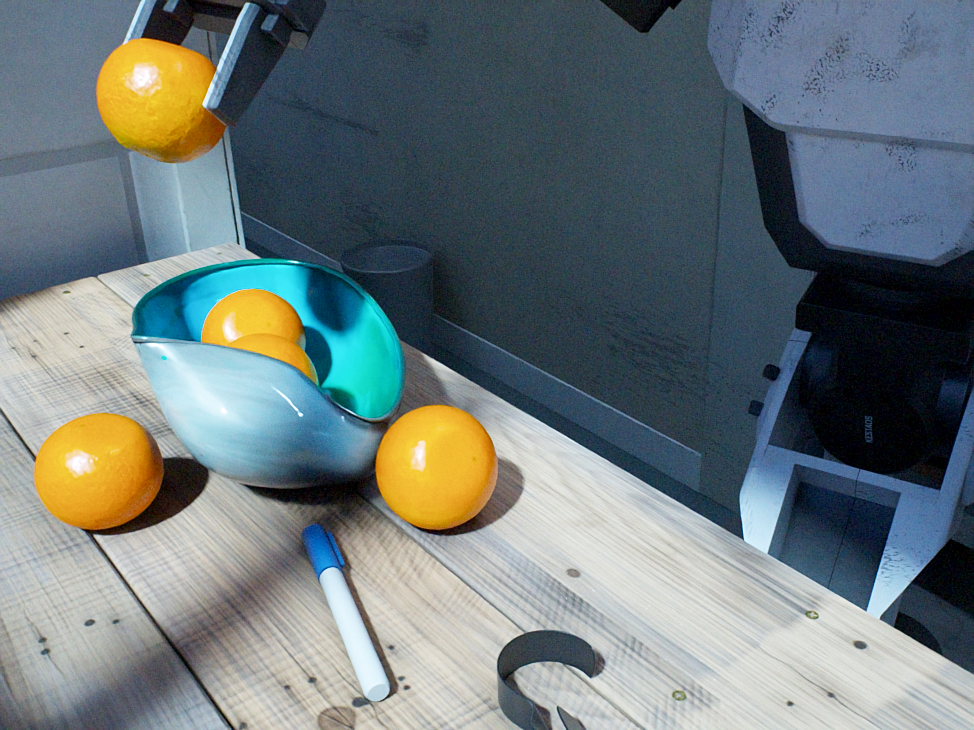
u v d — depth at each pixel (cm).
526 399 260.0
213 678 48.5
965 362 75.9
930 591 189.2
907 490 78.8
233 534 58.8
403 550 56.9
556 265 237.4
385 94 274.3
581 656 47.7
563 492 61.6
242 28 53.8
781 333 188.8
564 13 210.5
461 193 259.6
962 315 76.5
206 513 60.8
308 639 50.7
